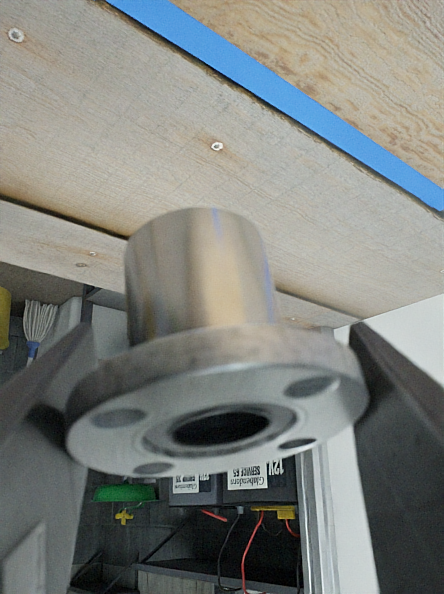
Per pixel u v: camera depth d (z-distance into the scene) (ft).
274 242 1.923
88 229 1.807
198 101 1.240
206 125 1.320
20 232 1.817
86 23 1.031
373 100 1.246
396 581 0.239
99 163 1.458
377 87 1.206
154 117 1.289
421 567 0.211
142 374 0.204
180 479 5.343
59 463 0.251
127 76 1.162
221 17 1.024
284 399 0.236
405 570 0.228
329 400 0.246
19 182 1.536
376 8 1.010
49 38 1.062
